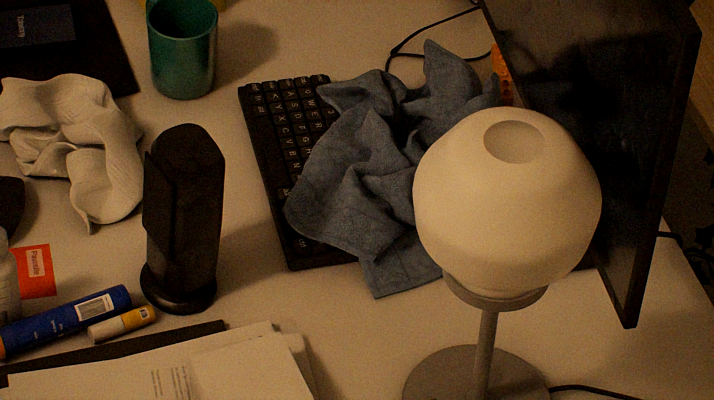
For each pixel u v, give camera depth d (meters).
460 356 1.913
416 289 1.997
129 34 2.263
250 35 2.272
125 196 2.043
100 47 2.237
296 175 2.072
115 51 2.233
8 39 2.214
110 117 2.070
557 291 2.005
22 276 1.983
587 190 1.638
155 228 1.907
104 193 2.055
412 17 2.310
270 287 1.990
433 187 1.636
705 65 2.177
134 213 2.056
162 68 2.155
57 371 1.884
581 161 1.639
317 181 2.035
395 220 2.040
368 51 2.262
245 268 2.007
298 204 2.020
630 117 1.704
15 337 1.890
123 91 2.184
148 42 2.156
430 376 1.893
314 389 1.883
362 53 2.259
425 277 2.004
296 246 1.998
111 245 2.021
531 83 1.980
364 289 1.994
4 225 1.998
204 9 2.174
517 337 1.957
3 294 1.882
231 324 1.951
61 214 2.050
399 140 2.140
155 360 1.900
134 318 1.929
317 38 2.274
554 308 1.988
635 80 1.679
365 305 1.978
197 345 1.916
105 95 2.131
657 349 1.955
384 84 2.124
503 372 1.900
